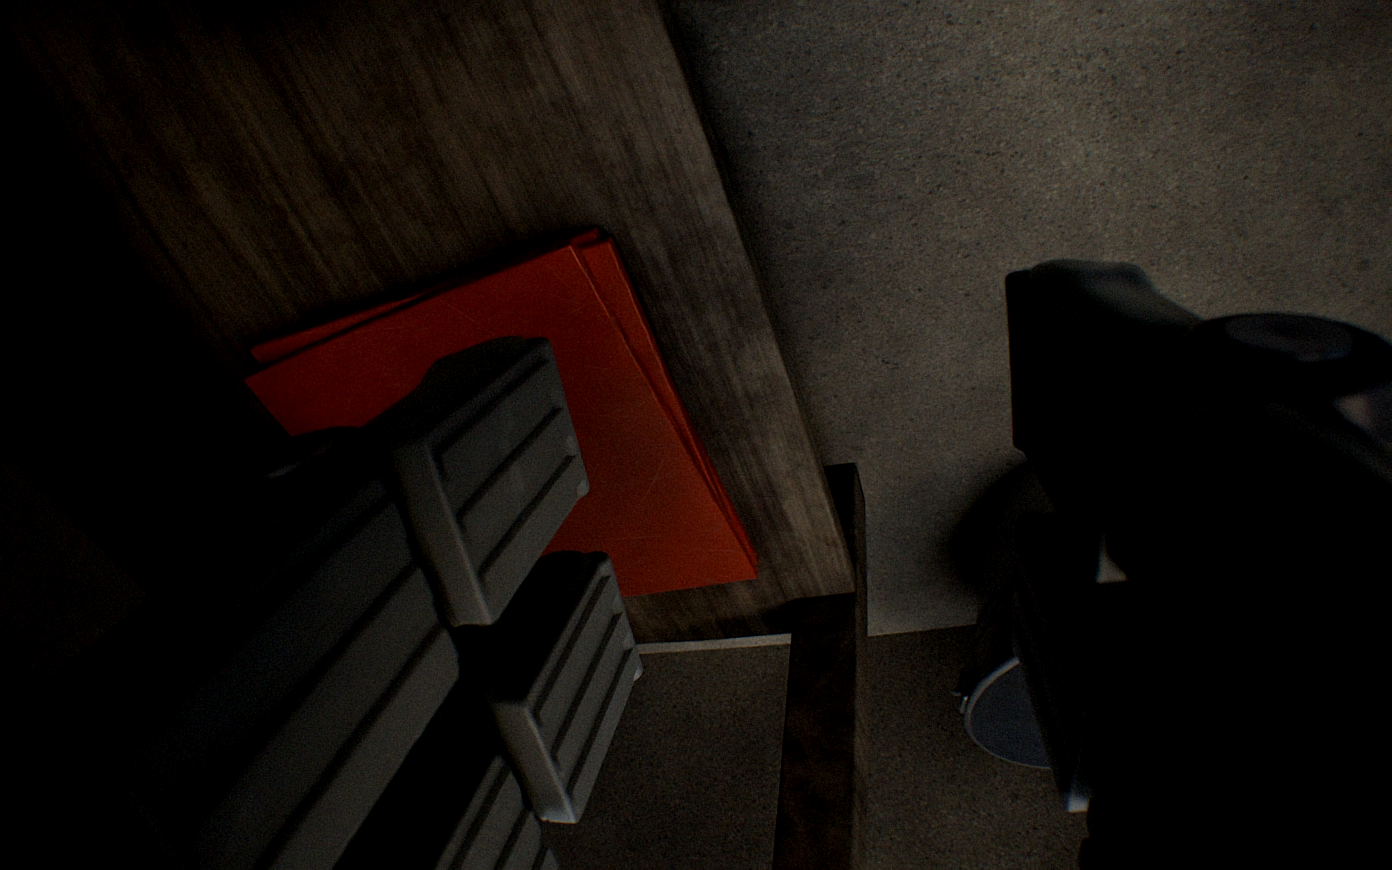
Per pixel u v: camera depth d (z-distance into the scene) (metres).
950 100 0.516
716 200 0.425
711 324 0.485
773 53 0.514
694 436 0.535
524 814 0.064
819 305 0.658
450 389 0.066
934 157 0.549
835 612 0.645
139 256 0.506
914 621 0.955
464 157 0.425
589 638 0.083
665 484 0.554
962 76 0.502
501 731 0.071
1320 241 0.523
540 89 0.391
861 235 0.605
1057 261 0.065
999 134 0.527
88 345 0.481
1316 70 0.435
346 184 0.446
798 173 0.577
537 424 0.077
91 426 0.477
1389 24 0.396
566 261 0.436
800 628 0.645
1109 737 0.050
